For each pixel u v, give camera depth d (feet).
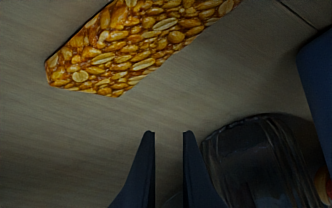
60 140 1.445
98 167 1.613
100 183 1.697
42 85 1.244
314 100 1.328
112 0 1.091
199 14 1.096
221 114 1.557
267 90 1.520
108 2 1.092
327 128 1.300
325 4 1.281
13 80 1.203
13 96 1.247
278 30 1.314
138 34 1.097
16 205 1.669
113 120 1.436
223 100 1.500
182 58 1.303
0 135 1.355
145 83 1.343
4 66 1.159
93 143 1.500
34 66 1.185
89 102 1.344
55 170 1.562
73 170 1.589
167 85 1.375
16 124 1.336
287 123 1.708
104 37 1.084
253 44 1.333
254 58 1.381
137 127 1.494
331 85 1.312
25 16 1.061
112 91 1.225
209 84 1.420
